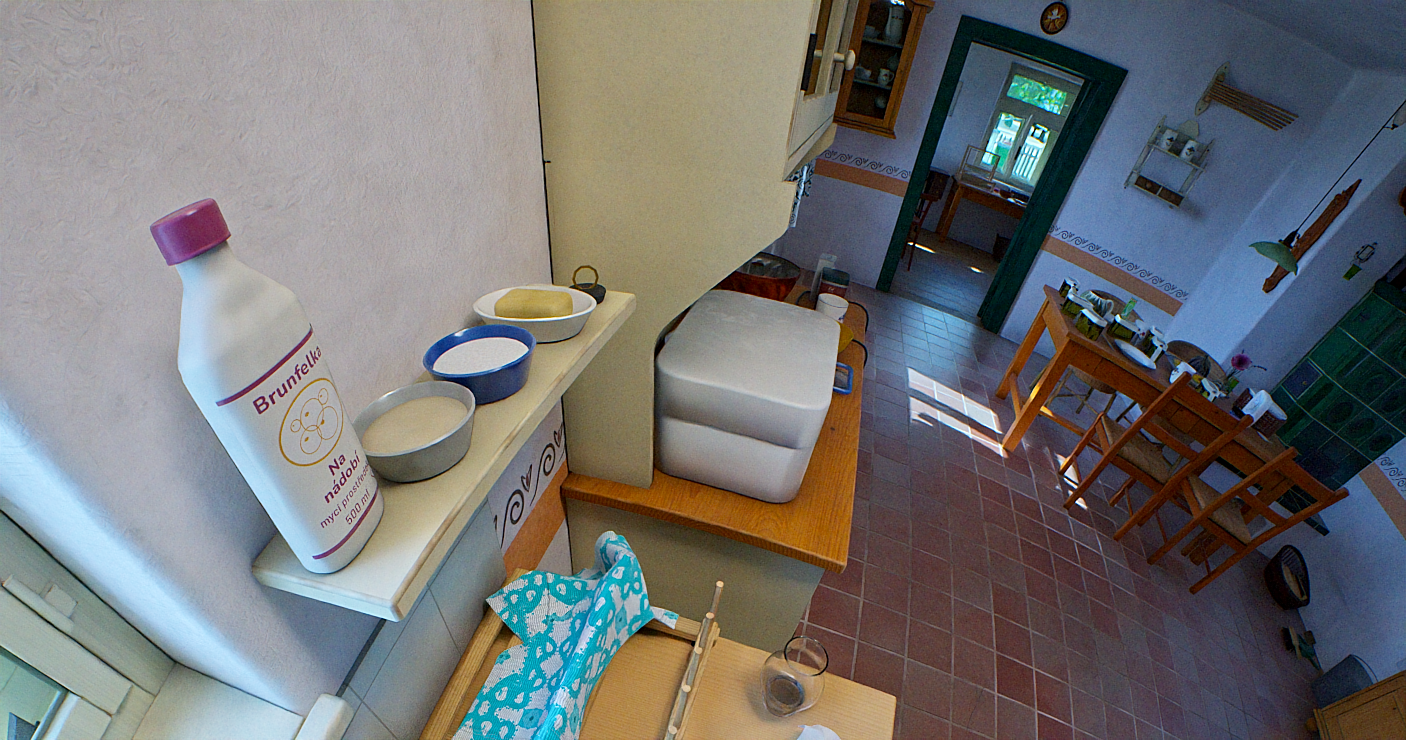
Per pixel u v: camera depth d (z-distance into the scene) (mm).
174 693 441
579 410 722
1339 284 1120
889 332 2777
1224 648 1818
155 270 161
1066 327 1594
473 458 348
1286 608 1964
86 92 90
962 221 4037
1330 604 1767
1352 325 1175
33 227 103
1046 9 1141
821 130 584
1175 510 2253
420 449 306
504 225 404
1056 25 1183
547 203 442
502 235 410
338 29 155
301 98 168
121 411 183
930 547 1935
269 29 129
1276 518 1348
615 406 697
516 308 396
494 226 392
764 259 1146
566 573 1041
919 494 2068
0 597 248
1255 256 1435
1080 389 2769
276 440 213
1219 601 1954
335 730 434
